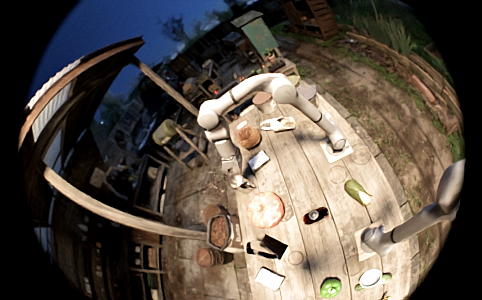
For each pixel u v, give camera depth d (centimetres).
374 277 17.7
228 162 54.2
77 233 85.7
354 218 39.7
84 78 64.6
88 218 121.5
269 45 182.3
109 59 81.7
